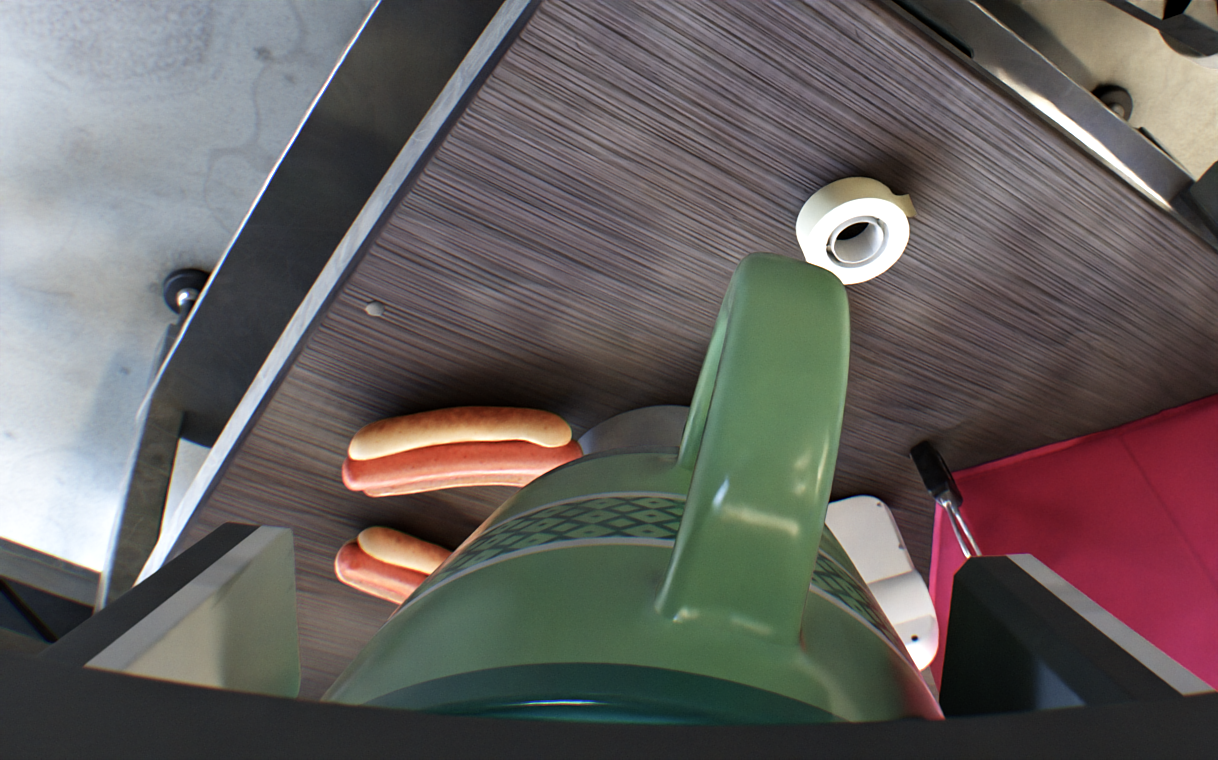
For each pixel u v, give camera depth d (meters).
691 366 0.580
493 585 0.109
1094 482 0.682
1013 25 1.318
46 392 1.204
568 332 0.543
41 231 1.089
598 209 0.508
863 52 0.502
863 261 0.550
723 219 0.531
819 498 0.100
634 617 0.096
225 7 1.028
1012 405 0.678
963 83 0.527
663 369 0.575
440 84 0.915
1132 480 0.681
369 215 0.526
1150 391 0.716
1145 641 0.084
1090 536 0.644
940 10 1.018
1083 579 0.618
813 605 0.116
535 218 0.500
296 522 0.566
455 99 0.494
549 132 0.478
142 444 0.949
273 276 0.968
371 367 0.521
